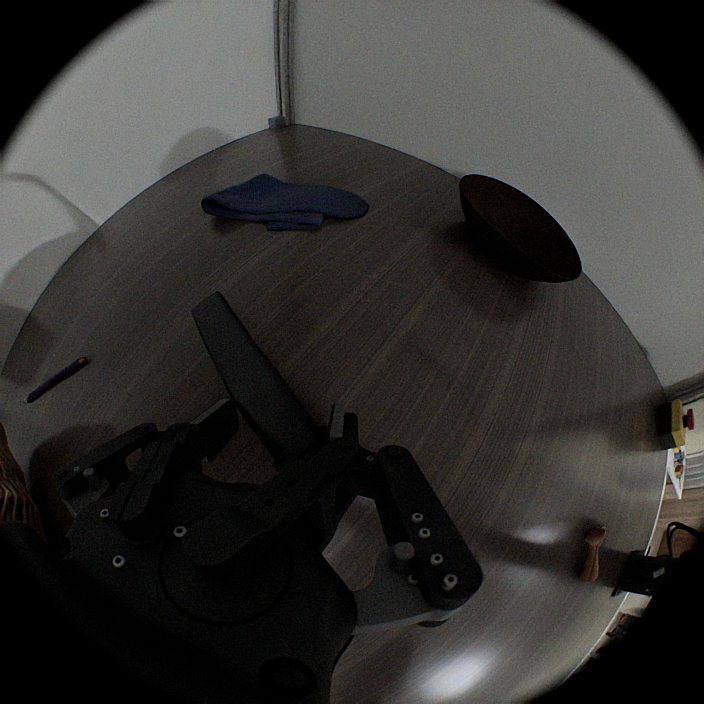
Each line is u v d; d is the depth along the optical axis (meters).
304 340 0.162
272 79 0.260
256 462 0.127
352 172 0.269
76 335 0.140
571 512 0.114
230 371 0.130
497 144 0.216
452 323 0.179
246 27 0.114
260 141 0.321
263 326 0.164
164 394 0.135
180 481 0.052
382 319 0.175
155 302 0.165
